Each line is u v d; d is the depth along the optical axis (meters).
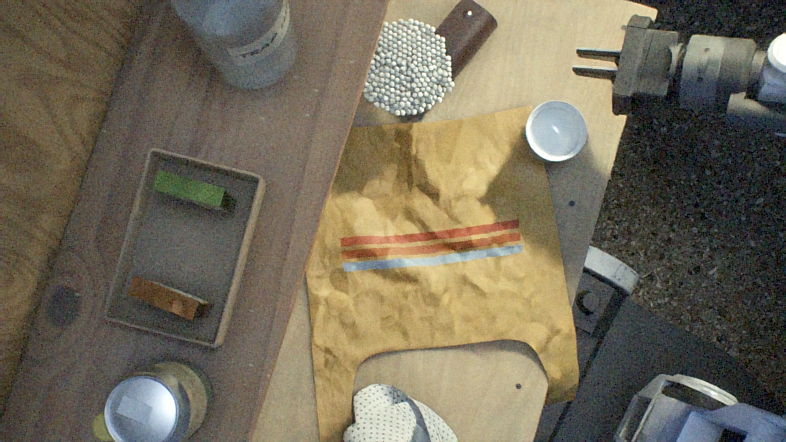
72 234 0.791
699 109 1.072
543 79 1.253
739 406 1.229
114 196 0.794
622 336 1.908
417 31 1.165
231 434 0.775
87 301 0.785
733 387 1.899
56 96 0.692
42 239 0.750
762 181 2.113
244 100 0.802
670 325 1.911
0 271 0.688
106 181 0.795
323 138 0.799
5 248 0.685
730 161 2.117
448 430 1.193
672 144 2.120
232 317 0.784
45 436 0.775
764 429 1.185
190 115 0.801
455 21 1.213
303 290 1.226
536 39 1.258
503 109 1.249
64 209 0.777
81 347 0.782
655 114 2.127
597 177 1.241
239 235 0.788
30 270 0.745
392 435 1.103
